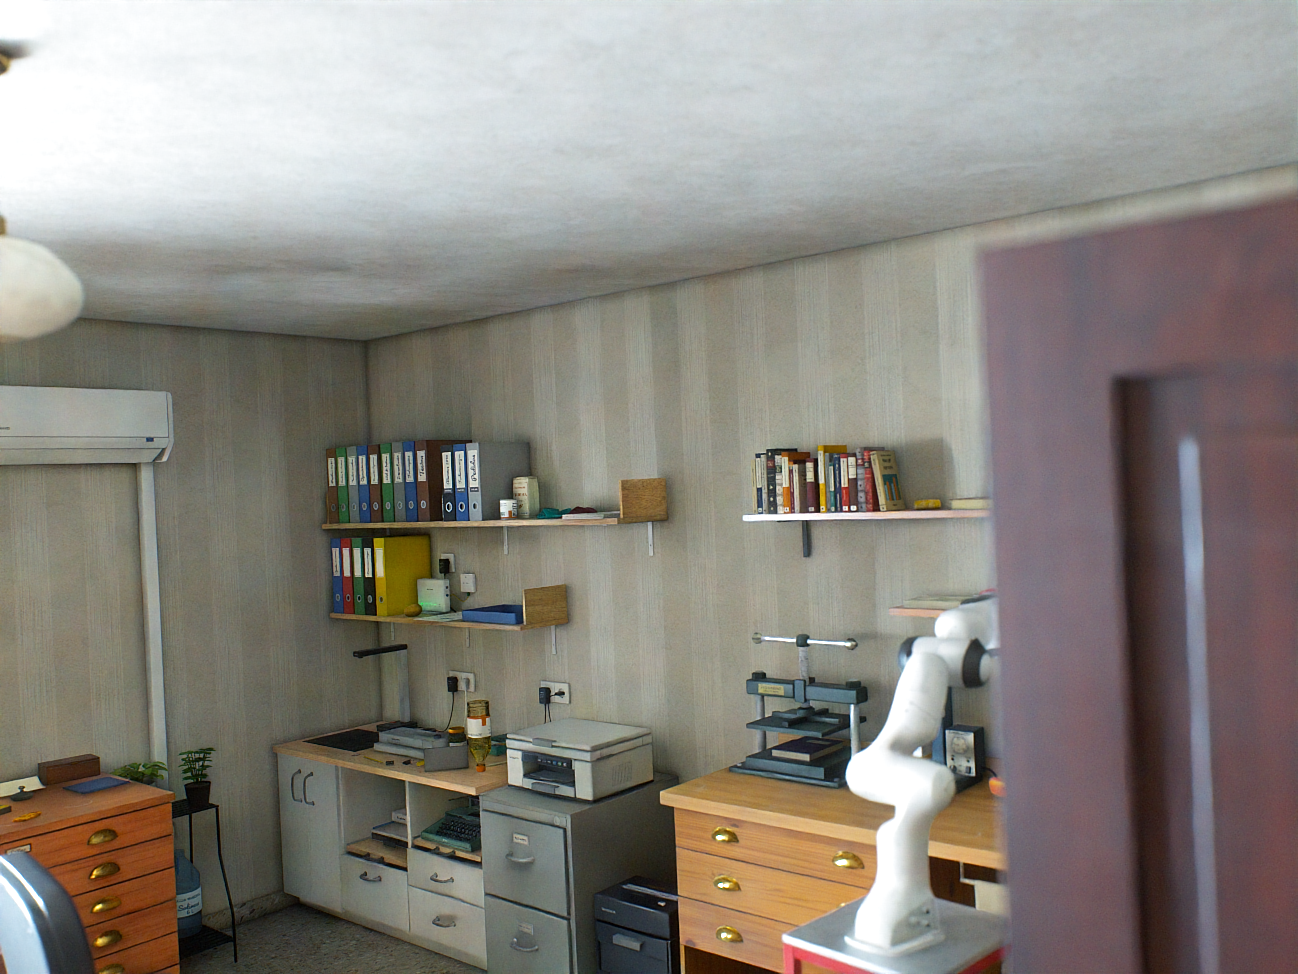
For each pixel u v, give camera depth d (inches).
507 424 195.56
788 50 80.44
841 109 93.91
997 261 37.94
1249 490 33.43
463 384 202.53
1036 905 37.86
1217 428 34.15
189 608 192.04
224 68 79.14
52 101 84.04
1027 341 37.38
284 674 205.29
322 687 211.19
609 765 162.20
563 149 101.58
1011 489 37.91
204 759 193.32
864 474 142.75
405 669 211.80
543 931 158.32
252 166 102.55
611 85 85.89
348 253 140.88
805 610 158.11
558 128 95.59
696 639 170.67
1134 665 35.94
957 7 74.27
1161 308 34.68
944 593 144.64
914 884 98.60
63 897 88.67
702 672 170.16
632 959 152.28
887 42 79.76
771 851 131.93
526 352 191.93
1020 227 136.65
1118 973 36.21
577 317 184.06
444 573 205.17
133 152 96.98
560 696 189.33
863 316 150.67
